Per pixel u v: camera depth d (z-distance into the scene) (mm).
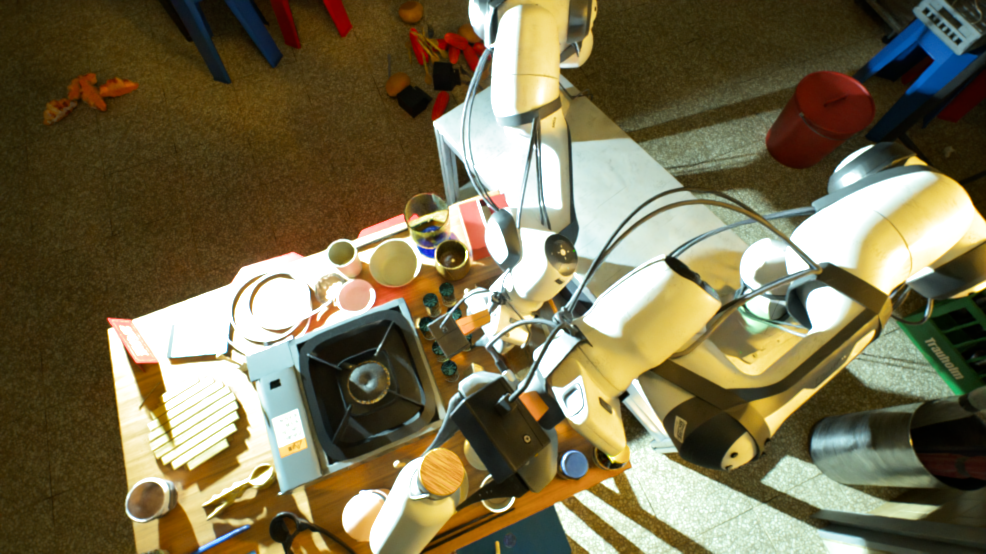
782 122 2017
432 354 1075
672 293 452
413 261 1143
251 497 970
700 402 461
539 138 786
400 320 1015
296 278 1138
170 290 1915
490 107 1511
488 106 1512
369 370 983
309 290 1131
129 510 908
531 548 1182
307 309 1108
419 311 1112
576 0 807
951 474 1181
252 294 1128
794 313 565
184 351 1073
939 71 1845
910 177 537
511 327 526
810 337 481
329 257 1081
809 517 1616
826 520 1613
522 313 866
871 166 614
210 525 952
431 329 845
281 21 2268
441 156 1640
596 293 1286
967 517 1312
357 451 921
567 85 1542
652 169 1427
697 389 465
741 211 488
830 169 2116
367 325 1015
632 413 1741
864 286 486
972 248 567
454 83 2266
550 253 777
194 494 972
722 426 445
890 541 1324
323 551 935
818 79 1941
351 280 1116
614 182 1411
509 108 787
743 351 1185
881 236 504
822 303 499
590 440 437
